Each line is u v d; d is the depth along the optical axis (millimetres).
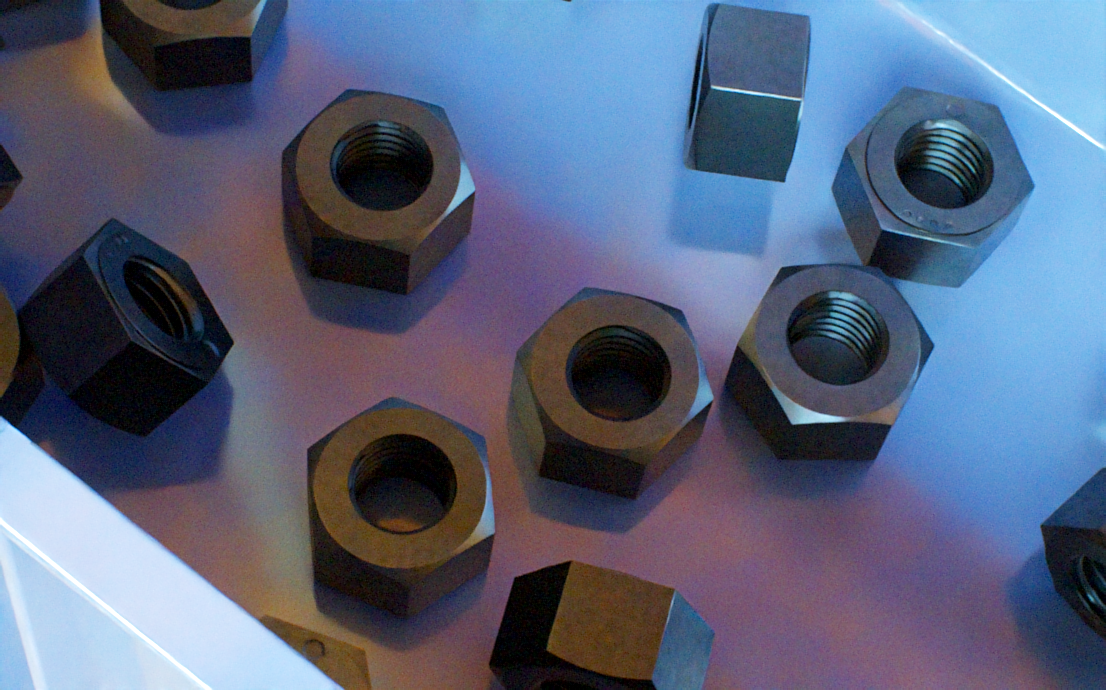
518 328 452
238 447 440
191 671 258
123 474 437
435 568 418
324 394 445
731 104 444
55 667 307
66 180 457
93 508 263
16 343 427
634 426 429
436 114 449
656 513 441
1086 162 473
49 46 466
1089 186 471
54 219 454
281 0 465
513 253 458
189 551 433
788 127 446
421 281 454
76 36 467
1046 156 473
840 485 446
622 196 463
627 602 407
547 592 411
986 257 461
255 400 444
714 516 442
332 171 443
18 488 263
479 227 459
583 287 456
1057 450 451
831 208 466
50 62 465
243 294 451
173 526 434
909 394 443
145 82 465
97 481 436
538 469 440
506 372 449
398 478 440
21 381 429
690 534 440
